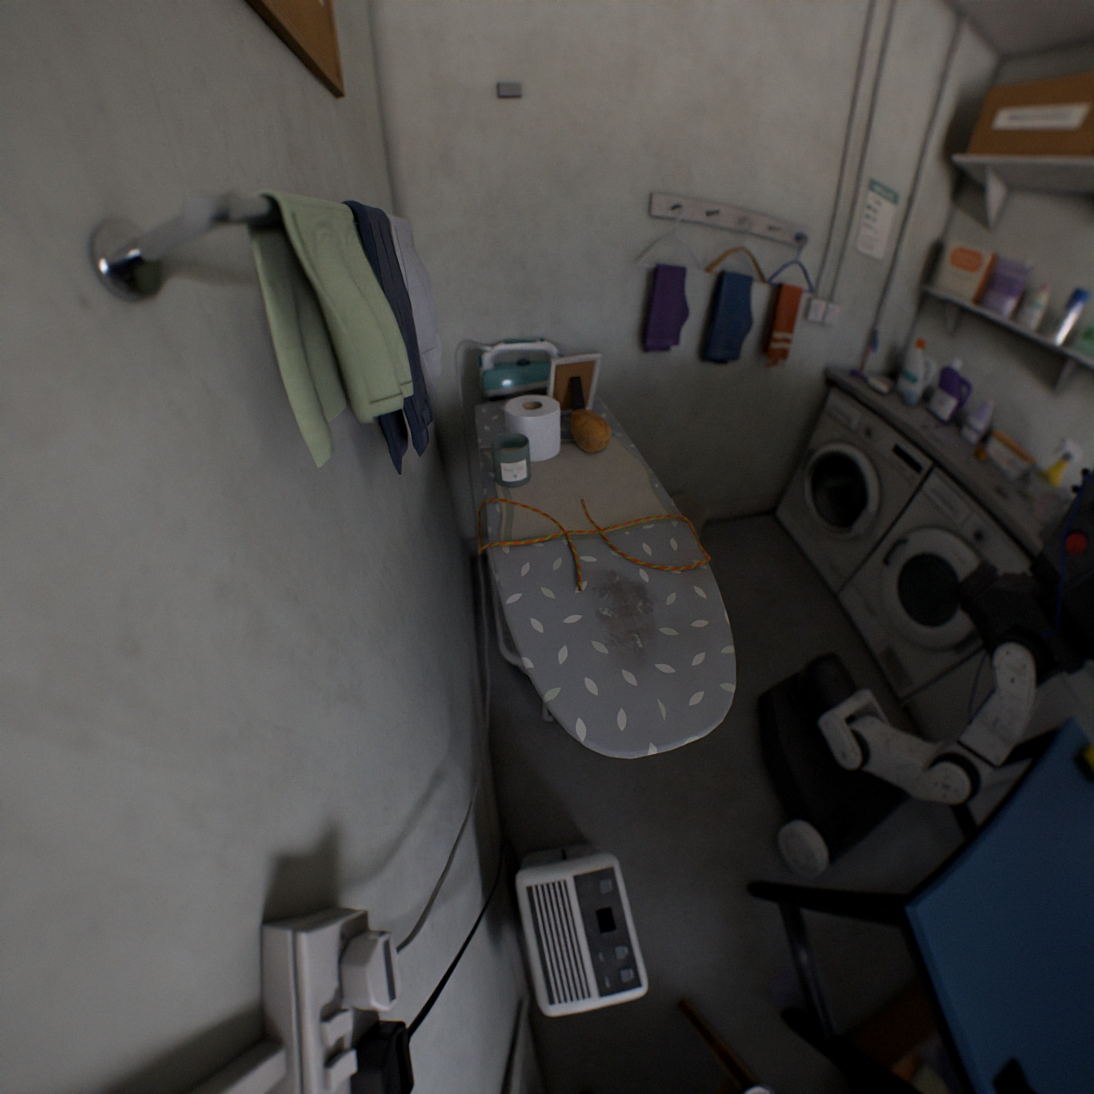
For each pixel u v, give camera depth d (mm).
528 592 521
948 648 812
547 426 693
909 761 553
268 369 233
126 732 82
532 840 911
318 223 162
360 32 280
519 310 979
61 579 68
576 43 418
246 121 130
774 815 869
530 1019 500
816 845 645
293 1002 74
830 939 522
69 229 50
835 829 653
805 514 1592
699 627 465
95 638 80
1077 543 200
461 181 680
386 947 135
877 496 1114
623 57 447
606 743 369
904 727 956
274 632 216
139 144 63
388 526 545
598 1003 329
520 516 631
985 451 745
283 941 96
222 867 100
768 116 537
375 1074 64
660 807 955
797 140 579
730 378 1247
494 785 1039
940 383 918
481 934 453
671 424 1374
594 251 873
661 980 559
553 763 1087
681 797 969
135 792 75
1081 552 200
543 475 711
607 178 714
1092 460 420
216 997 54
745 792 945
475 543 1657
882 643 1145
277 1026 62
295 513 271
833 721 806
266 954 89
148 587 114
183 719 117
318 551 305
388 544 532
